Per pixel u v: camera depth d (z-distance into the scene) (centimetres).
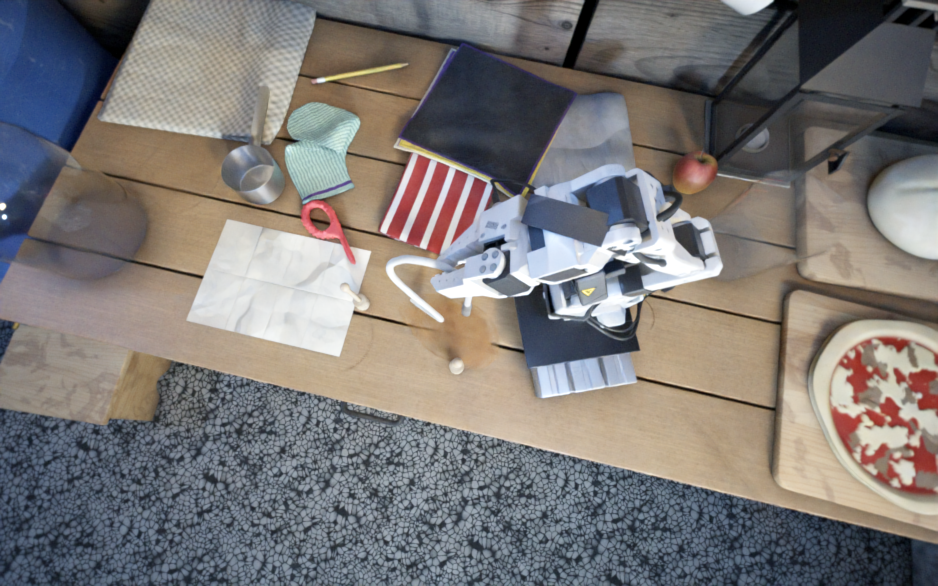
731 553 129.7
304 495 131.9
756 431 56.7
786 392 56.8
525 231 28.6
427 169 65.0
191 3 72.9
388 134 67.7
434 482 133.5
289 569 126.6
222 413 137.9
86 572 125.6
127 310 59.6
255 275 61.1
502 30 68.9
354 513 130.8
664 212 25.1
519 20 66.4
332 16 74.2
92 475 132.5
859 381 56.7
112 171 65.2
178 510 130.3
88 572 125.6
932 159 58.8
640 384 58.1
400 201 63.7
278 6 73.0
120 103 67.5
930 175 57.5
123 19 87.4
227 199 64.5
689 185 62.0
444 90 69.1
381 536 129.3
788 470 54.2
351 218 63.8
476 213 63.3
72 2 85.9
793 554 129.9
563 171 65.6
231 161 61.7
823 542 130.9
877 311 59.9
